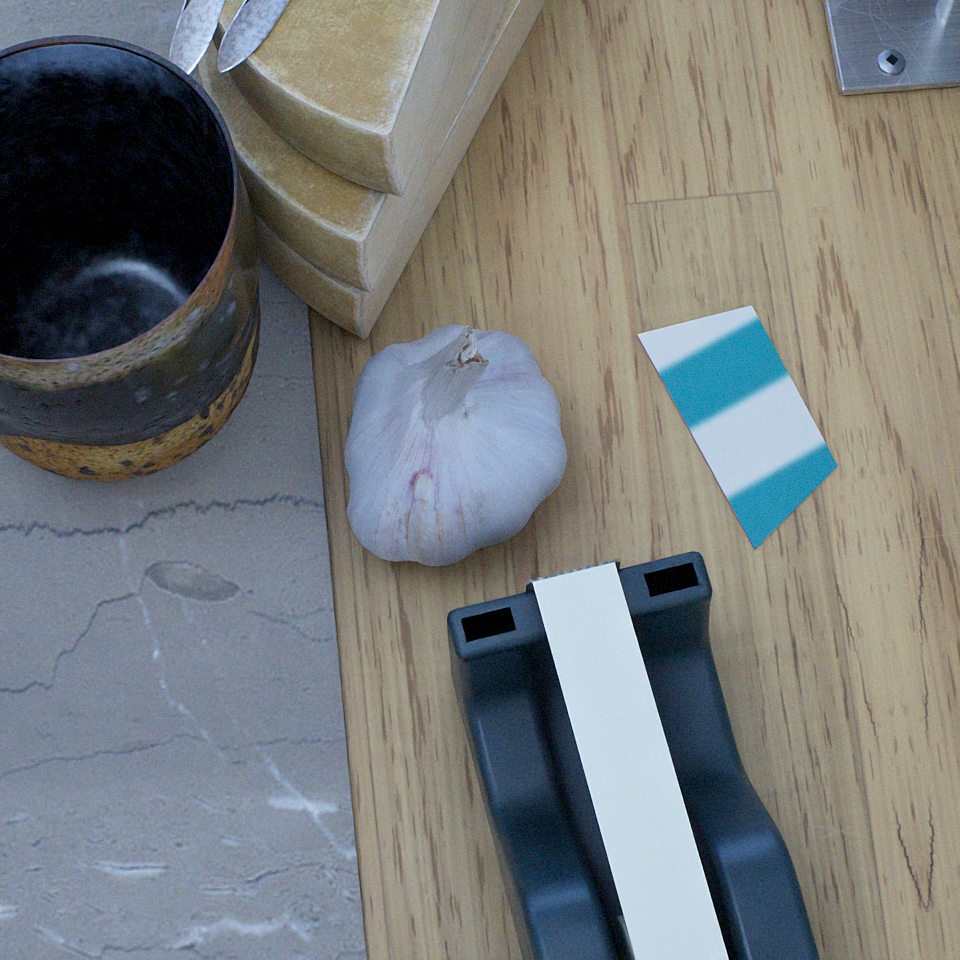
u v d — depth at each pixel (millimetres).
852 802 600
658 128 655
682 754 573
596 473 626
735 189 649
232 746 602
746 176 650
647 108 657
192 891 591
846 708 607
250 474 623
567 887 533
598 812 531
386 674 611
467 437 581
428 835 598
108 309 627
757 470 625
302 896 590
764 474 625
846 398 632
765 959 523
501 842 562
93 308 627
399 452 584
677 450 628
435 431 581
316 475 622
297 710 604
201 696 605
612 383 633
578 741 538
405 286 641
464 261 643
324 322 639
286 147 587
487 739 574
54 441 576
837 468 626
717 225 646
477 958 589
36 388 537
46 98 567
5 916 589
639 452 627
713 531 621
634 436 629
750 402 631
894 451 627
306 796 598
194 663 608
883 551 619
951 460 626
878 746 604
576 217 647
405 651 612
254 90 570
